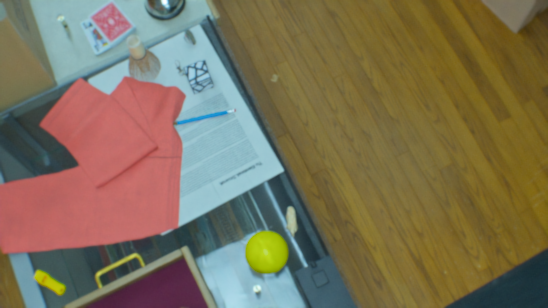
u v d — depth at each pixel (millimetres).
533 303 1918
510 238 1999
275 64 2230
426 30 2268
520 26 2214
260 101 2183
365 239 2012
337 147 2120
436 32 2265
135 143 1107
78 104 1146
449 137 2124
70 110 1142
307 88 2196
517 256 1978
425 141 2121
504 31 2264
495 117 2146
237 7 2315
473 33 2262
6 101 1141
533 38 2253
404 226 2023
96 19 1227
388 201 2053
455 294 1943
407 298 1944
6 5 976
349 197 2060
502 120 2142
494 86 2187
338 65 2224
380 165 2095
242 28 2284
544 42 2247
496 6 2255
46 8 1259
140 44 1071
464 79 2198
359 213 2041
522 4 2118
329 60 2232
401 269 1976
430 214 2034
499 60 2222
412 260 1984
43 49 1202
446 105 2165
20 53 1037
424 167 2089
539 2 2114
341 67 2221
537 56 2226
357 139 2128
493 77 2199
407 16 2289
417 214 2035
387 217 2034
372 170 2090
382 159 2102
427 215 2034
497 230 2010
